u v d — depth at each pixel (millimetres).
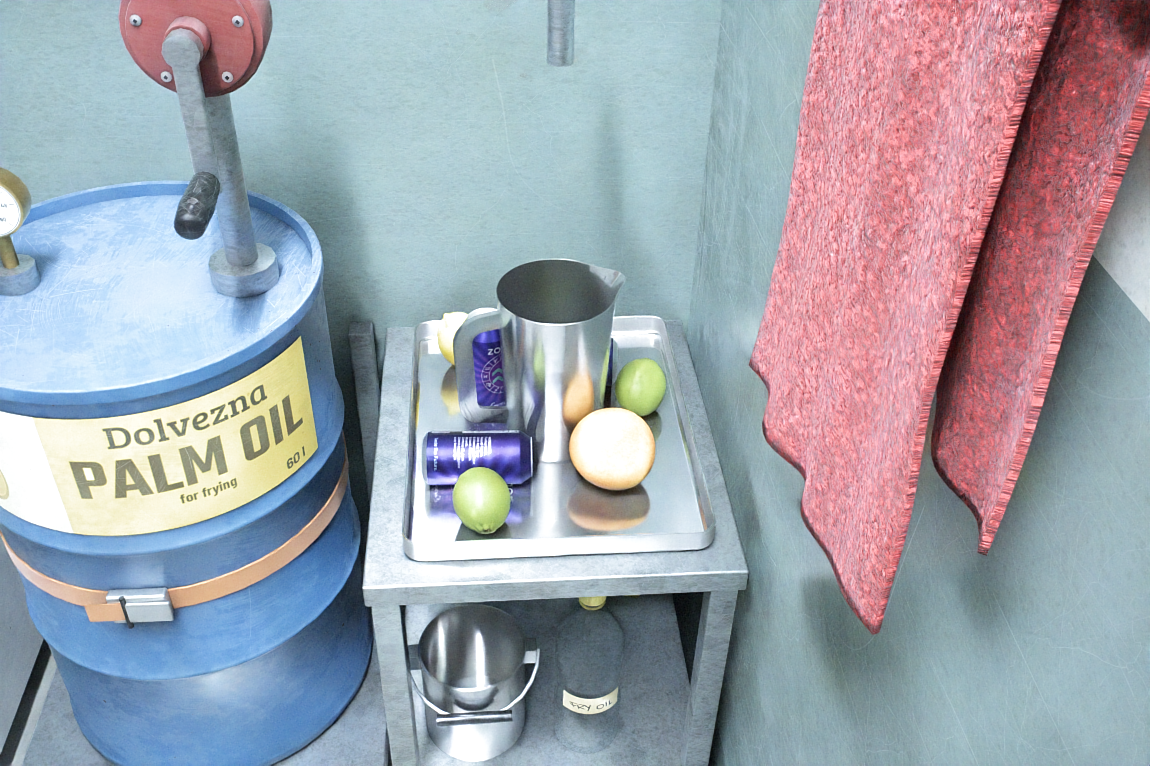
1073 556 537
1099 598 515
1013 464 505
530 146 1366
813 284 646
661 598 1624
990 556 627
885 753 807
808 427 681
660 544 1162
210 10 947
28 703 1589
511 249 1454
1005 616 610
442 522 1194
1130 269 482
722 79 1285
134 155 1332
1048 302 479
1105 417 505
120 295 1128
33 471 1054
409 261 1453
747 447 1213
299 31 1256
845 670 894
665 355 1441
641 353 1445
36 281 1134
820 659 962
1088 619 525
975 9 448
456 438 1212
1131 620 489
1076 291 459
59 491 1064
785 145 1026
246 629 1235
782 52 1027
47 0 1214
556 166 1386
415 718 1452
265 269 1127
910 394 522
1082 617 530
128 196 1286
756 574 1189
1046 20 394
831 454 626
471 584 1133
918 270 509
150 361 1043
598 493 1236
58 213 1255
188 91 952
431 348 1443
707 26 1290
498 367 1300
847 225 603
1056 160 466
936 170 489
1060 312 465
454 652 1458
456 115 1333
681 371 1424
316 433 1201
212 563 1156
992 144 433
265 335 1058
